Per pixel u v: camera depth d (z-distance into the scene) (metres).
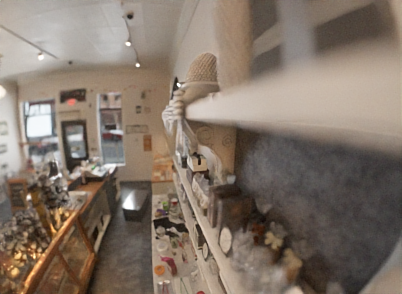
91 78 3.644
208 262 0.656
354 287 0.151
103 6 1.211
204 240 0.739
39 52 1.602
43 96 3.152
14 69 1.841
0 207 1.707
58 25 1.243
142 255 1.883
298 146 0.367
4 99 2.213
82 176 2.187
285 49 0.162
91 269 1.299
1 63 1.362
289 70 0.162
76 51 2.173
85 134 3.903
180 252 1.170
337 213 0.243
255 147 0.565
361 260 0.162
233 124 0.701
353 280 0.161
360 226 0.185
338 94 0.050
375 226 0.155
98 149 4.104
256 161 0.561
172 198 2.045
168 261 0.934
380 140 0.164
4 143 2.331
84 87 3.625
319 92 0.060
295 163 0.378
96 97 3.805
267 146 0.497
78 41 1.841
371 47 0.064
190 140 1.398
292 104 0.079
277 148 0.449
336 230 0.237
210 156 1.102
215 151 0.696
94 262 1.436
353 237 0.194
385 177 0.152
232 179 0.759
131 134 4.382
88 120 3.860
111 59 2.961
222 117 0.178
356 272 0.162
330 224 0.256
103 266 1.521
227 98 0.163
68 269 0.892
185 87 0.644
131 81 4.073
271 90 0.095
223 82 0.314
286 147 0.411
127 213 2.626
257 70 0.230
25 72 2.235
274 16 0.166
